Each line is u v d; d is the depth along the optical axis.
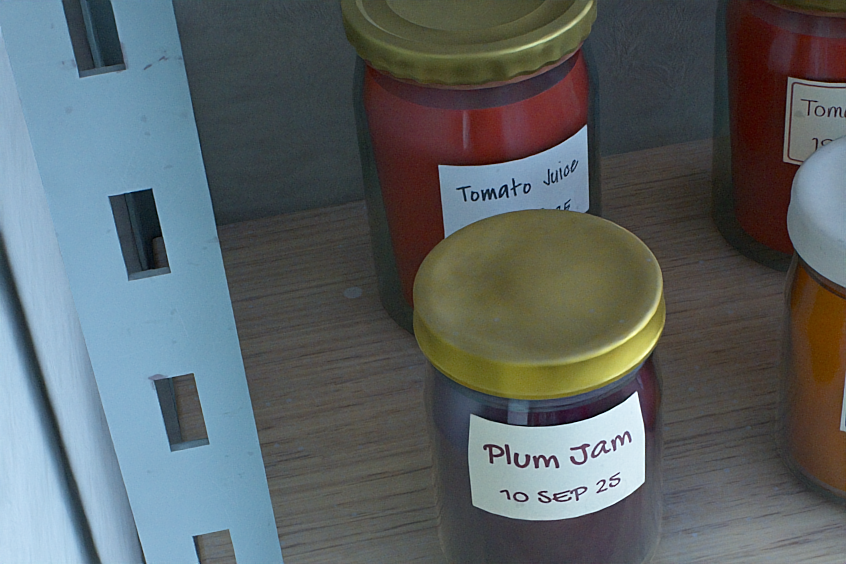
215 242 0.383
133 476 0.423
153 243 0.742
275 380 0.678
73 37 0.685
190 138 0.364
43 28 0.340
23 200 0.470
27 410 0.393
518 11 0.608
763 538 0.609
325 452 0.650
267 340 0.694
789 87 0.643
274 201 0.757
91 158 0.362
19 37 0.340
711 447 0.641
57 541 0.400
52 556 0.386
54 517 0.404
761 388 0.661
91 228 0.373
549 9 0.607
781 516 0.616
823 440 0.603
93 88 0.351
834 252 0.547
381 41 0.598
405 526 0.622
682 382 0.665
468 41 0.596
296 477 0.641
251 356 0.688
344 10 0.613
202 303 0.393
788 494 0.623
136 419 0.411
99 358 0.397
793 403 0.610
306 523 0.626
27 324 0.425
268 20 0.699
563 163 0.632
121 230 0.750
